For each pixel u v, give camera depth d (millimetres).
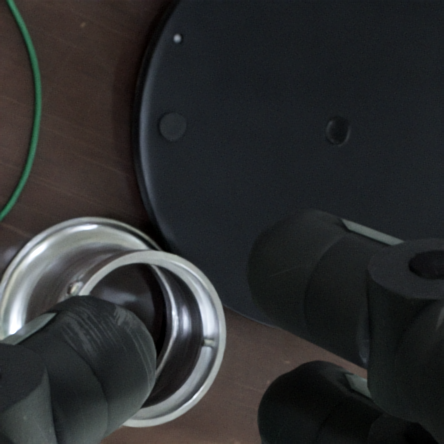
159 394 585
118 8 576
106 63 580
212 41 577
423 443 128
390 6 610
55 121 574
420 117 642
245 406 674
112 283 611
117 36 580
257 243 134
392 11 612
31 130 568
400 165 648
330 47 605
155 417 559
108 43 578
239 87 592
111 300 613
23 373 126
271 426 145
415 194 659
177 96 580
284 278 129
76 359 133
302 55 600
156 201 596
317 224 130
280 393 145
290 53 597
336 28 602
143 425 554
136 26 584
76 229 585
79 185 589
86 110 581
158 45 567
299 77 604
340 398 140
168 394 580
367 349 122
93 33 573
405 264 118
